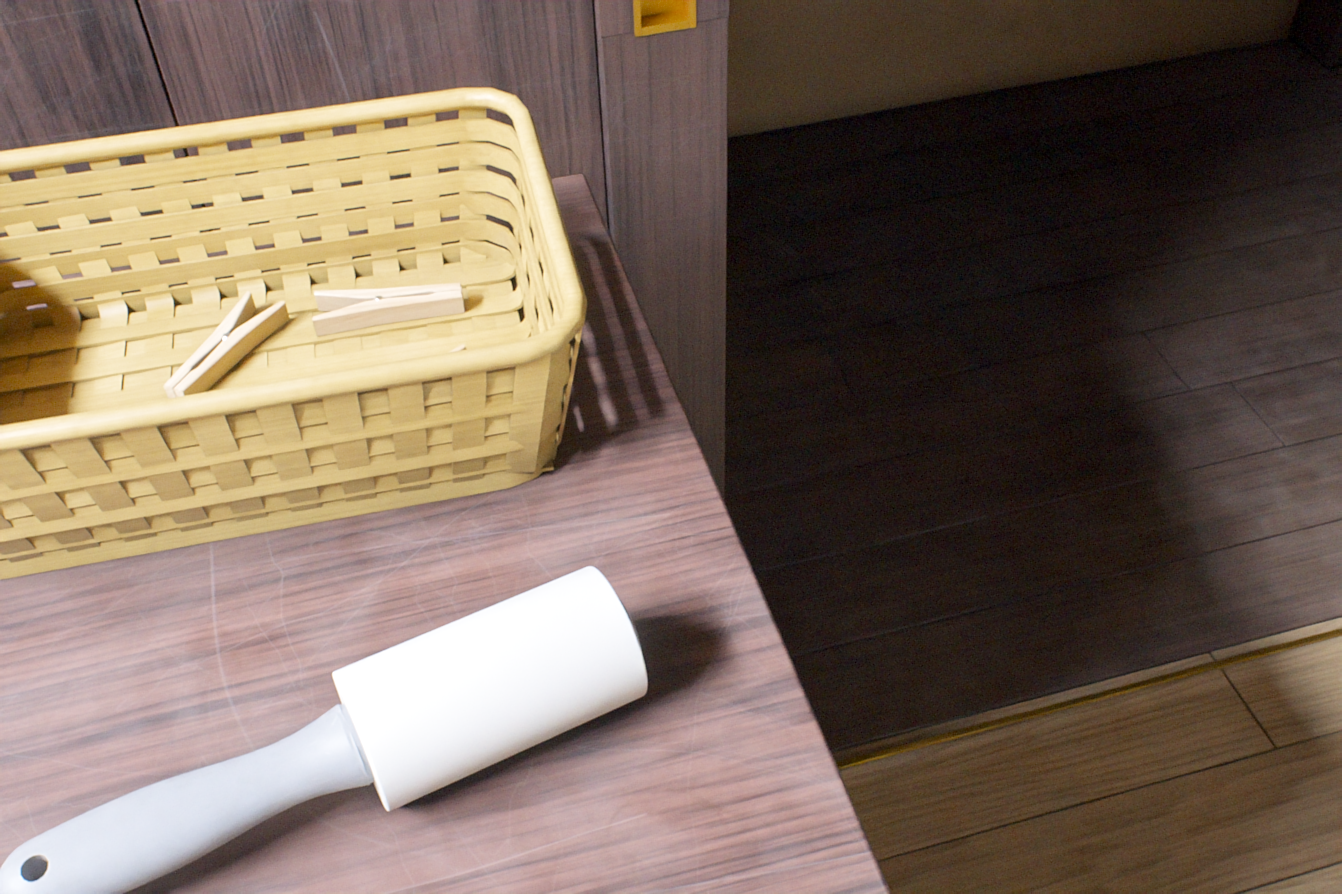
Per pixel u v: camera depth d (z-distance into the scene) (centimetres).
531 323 63.9
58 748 49.7
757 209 213.8
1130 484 170.2
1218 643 152.7
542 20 73.9
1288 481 169.9
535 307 63.2
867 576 160.9
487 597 54.1
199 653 52.6
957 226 209.3
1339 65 248.5
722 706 50.2
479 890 45.3
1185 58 243.0
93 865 42.6
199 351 62.8
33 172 71.9
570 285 53.6
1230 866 133.8
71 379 63.3
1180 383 183.1
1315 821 137.0
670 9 75.7
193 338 65.4
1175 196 213.4
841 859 45.8
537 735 46.8
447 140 65.6
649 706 50.3
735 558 55.2
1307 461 172.2
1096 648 152.7
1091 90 236.2
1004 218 210.5
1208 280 198.4
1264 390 181.7
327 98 73.6
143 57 69.3
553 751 49.0
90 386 63.2
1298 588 157.9
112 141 62.0
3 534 53.1
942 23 224.4
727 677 51.1
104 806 44.0
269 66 71.4
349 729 45.3
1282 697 147.4
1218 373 184.3
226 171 64.1
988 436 177.0
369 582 54.8
